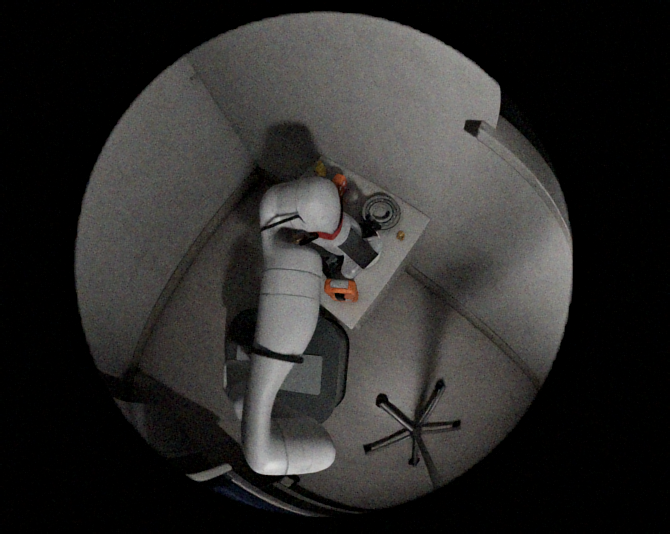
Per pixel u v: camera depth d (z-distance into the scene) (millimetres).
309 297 265
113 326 999
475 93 216
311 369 848
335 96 480
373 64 313
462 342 1025
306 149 844
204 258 1455
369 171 701
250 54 430
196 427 1122
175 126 806
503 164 301
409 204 691
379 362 1089
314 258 279
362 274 659
